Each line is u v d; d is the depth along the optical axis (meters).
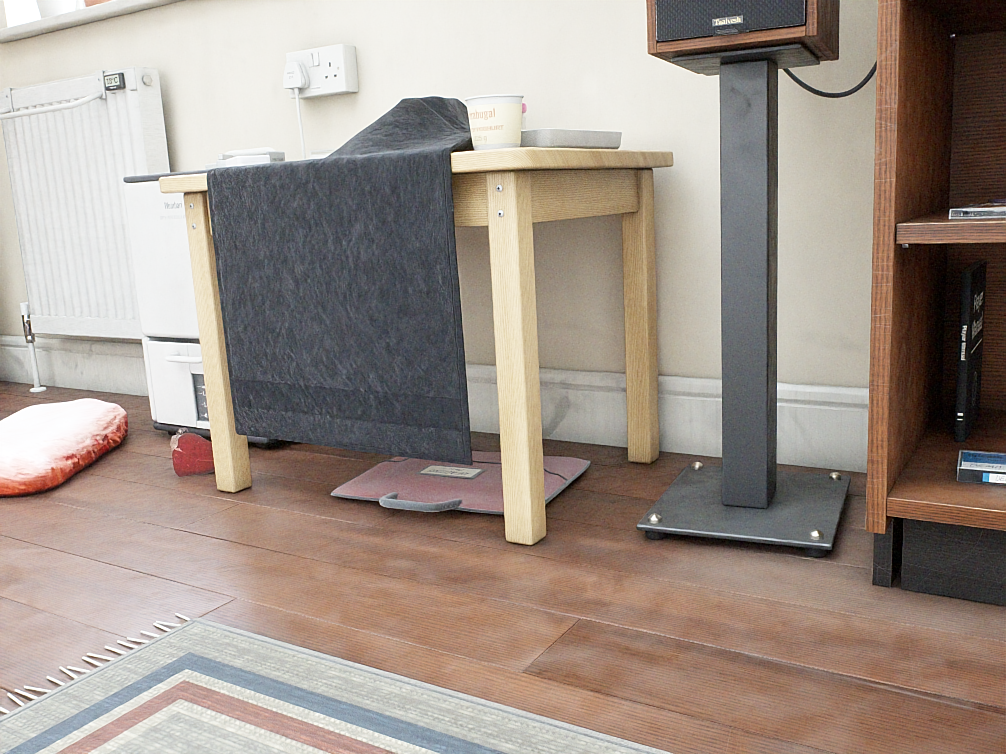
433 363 1.181
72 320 2.272
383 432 1.251
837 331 1.415
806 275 1.423
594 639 0.941
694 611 0.991
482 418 1.780
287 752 0.766
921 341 1.110
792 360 1.460
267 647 0.950
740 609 0.990
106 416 1.798
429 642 0.955
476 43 1.646
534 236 1.660
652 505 1.327
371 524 1.311
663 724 0.786
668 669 0.875
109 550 1.263
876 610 0.971
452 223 1.119
